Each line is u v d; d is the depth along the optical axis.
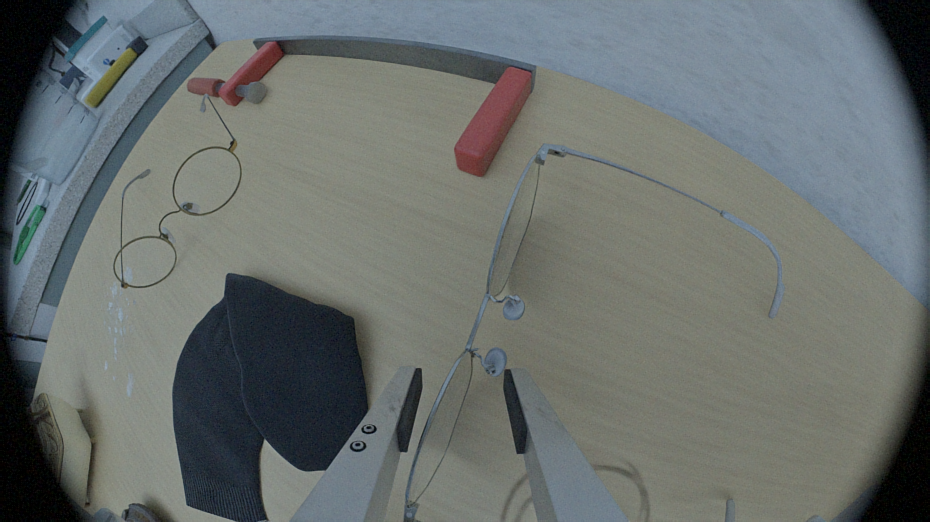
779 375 0.097
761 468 0.082
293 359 0.110
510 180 0.141
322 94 0.175
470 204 0.138
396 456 0.061
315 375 0.110
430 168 0.146
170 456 0.099
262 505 0.094
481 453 0.102
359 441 0.055
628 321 0.115
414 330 0.120
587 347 0.113
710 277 0.118
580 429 0.103
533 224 0.132
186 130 0.189
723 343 0.107
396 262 0.131
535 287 0.123
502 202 0.137
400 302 0.125
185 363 0.117
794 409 0.088
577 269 0.124
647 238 0.126
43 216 0.146
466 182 0.142
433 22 0.183
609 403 0.105
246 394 0.107
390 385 0.082
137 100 0.208
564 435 0.059
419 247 0.132
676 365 0.107
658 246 0.125
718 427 0.094
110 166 0.207
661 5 0.105
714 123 0.149
